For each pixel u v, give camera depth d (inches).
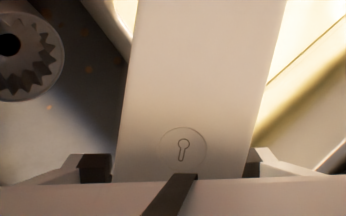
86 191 3.54
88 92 7.71
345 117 9.92
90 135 8.17
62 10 6.77
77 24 7.00
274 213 3.07
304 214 3.03
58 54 5.40
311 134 10.07
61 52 5.41
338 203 3.18
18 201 3.39
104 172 5.10
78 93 7.61
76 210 3.21
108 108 8.10
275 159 5.14
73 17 6.91
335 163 13.67
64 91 7.45
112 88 7.93
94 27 7.18
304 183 3.55
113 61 7.68
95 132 8.20
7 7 4.99
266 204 3.21
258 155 5.32
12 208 3.28
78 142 8.10
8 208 3.28
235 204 3.23
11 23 4.93
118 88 8.00
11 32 5.52
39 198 3.44
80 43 7.19
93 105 7.89
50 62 5.44
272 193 3.39
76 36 7.09
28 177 7.88
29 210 3.23
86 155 5.53
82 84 7.57
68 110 7.67
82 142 8.15
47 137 7.70
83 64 7.40
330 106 10.34
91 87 7.69
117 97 8.09
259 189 3.47
